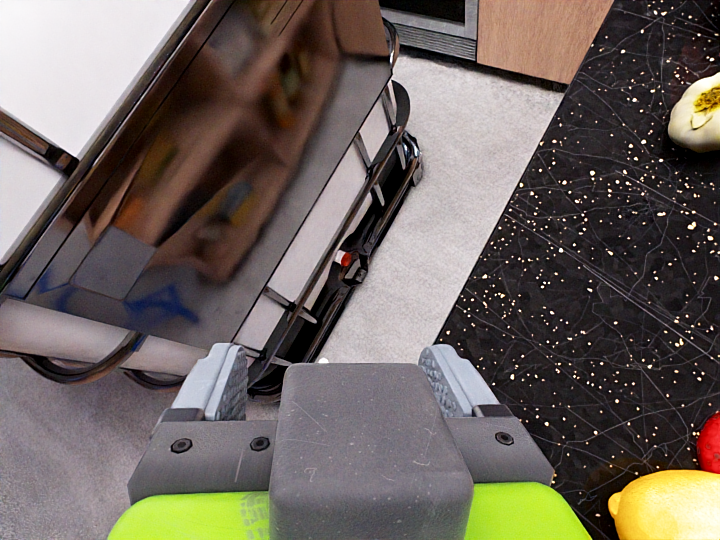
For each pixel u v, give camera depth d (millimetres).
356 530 59
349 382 81
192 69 501
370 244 1282
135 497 82
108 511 1333
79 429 1461
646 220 238
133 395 1448
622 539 173
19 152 414
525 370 229
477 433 101
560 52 1219
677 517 155
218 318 750
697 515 151
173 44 474
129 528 71
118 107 456
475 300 249
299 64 658
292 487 57
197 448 90
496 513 79
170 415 108
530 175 265
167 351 735
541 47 1238
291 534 58
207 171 587
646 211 239
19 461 1483
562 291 237
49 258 449
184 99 509
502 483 87
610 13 289
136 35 463
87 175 446
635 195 244
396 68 1610
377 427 69
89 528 1331
